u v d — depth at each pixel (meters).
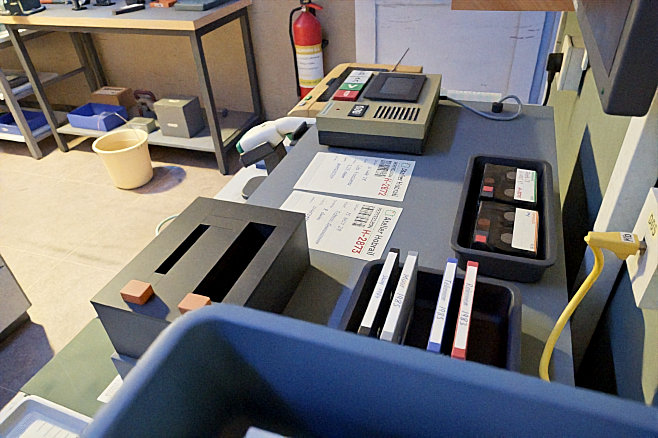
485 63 2.308
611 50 0.257
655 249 0.300
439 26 2.275
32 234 2.332
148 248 0.425
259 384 0.160
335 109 0.703
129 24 2.302
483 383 0.124
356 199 0.593
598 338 0.516
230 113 3.028
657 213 0.307
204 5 2.330
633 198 0.415
